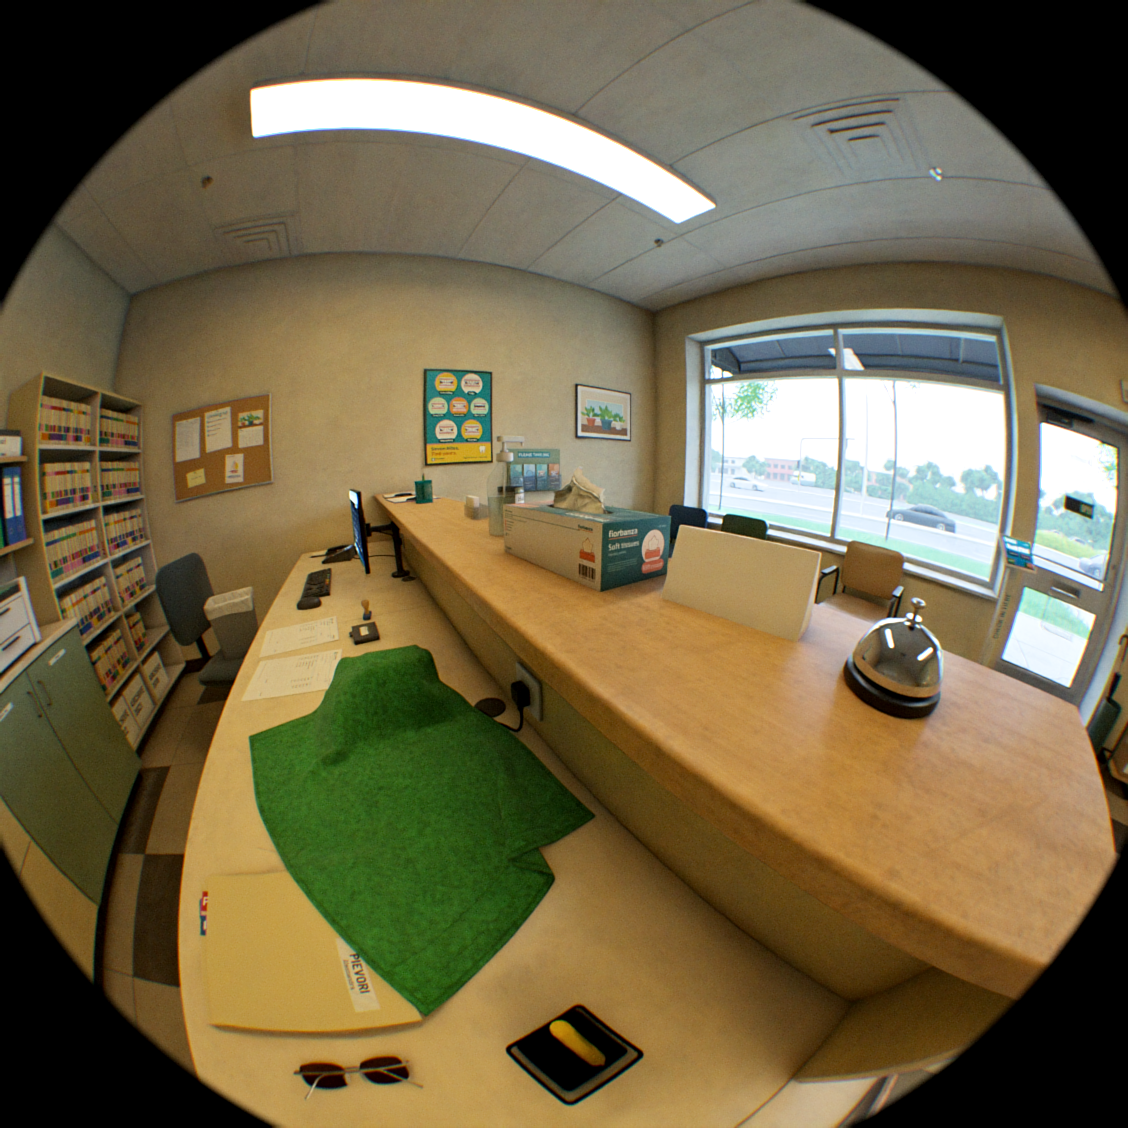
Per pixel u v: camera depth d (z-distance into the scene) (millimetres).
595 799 477
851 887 71
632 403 3240
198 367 1238
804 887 91
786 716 175
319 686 709
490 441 2603
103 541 796
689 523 3195
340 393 1917
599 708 212
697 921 265
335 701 539
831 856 85
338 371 1857
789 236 1303
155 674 1195
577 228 1663
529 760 555
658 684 219
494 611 346
